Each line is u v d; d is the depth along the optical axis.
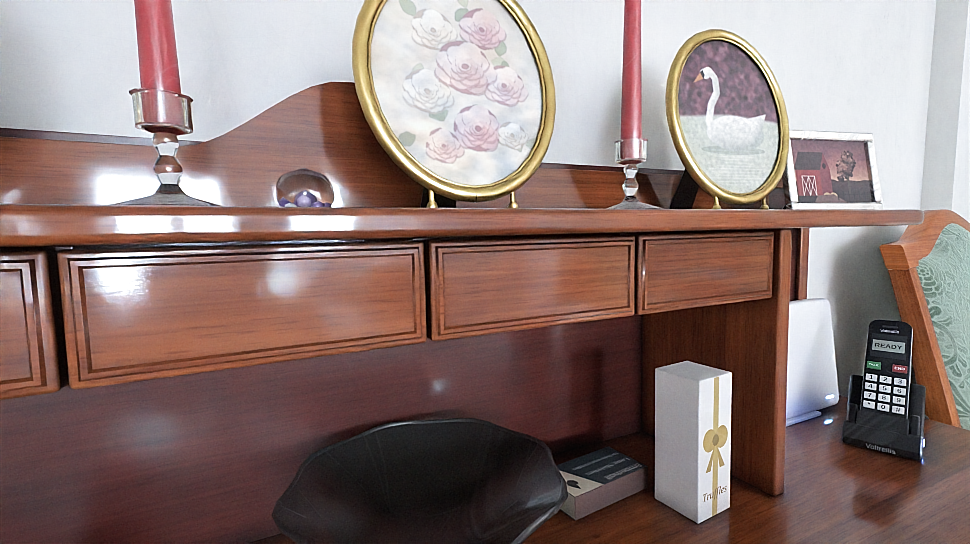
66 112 0.426
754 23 0.837
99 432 0.410
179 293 0.266
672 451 0.506
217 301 0.274
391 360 0.523
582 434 0.656
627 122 0.477
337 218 0.281
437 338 0.339
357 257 0.309
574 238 0.389
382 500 0.442
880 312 1.103
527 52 0.447
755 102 0.603
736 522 0.488
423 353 0.540
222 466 0.455
